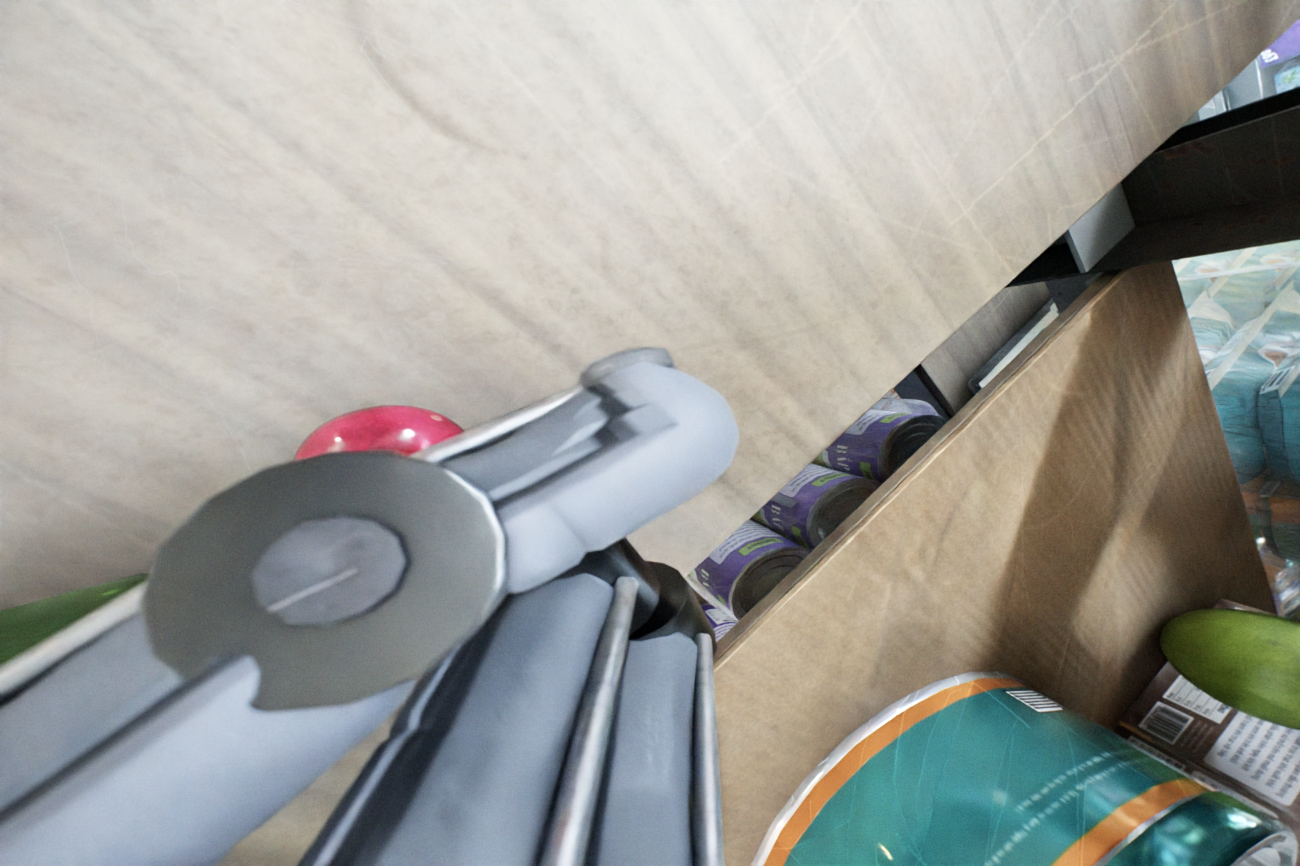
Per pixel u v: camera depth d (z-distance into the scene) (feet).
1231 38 0.525
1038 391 0.563
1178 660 0.814
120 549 0.245
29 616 0.174
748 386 0.376
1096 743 0.528
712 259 0.339
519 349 0.301
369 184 0.252
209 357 0.242
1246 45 0.539
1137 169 0.562
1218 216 0.538
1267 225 0.482
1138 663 0.878
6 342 0.213
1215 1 0.499
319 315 0.256
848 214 0.377
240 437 0.254
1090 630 0.766
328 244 0.251
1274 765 0.755
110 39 0.205
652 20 0.288
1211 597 0.952
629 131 0.297
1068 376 0.581
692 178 0.320
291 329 0.252
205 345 0.240
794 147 0.345
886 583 0.531
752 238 0.348
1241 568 0.984
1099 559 0.722
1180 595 0.885
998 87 0.408
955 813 0.461
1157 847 0.399
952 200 0.417
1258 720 0.803
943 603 0.584
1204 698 0.861
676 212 0.321
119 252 0.221
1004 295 1.370
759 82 0.324
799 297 0.376
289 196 0.240
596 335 0.318
